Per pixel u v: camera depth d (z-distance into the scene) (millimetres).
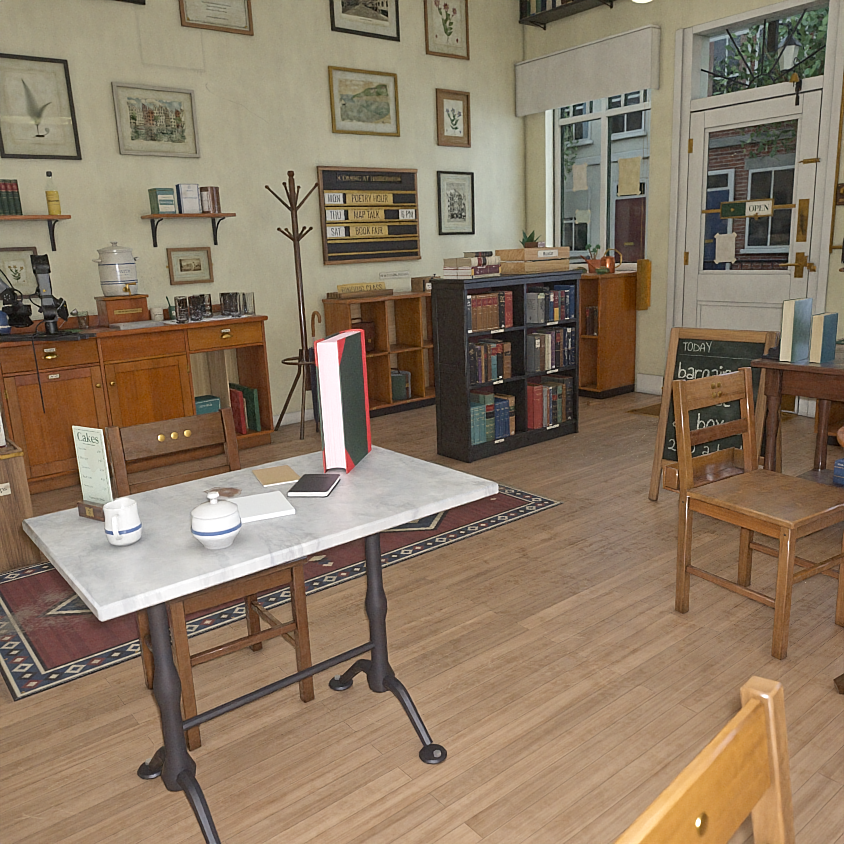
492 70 6499
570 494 3923
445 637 2557
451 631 2595
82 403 4379
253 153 5278
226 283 5304
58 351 4248
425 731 1984
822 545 3161
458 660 2413
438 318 4533
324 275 5785
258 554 1483
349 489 1855
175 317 4980
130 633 2668
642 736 2010
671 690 2206
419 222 6268
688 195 5720
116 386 4477
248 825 1759
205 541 1502
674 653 2399
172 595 1364
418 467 2012
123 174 4765
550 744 1994
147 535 1609
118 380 4486
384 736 2056
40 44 4372
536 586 2903
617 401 6064
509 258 4702
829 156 4884
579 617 2652
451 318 4440
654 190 5931
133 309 4685
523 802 1793
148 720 2173
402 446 4998
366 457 2129
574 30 6241
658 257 6011
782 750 813
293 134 5443
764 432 3668
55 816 1814
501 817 1749
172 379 4690
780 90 5067
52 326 4061
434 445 4987
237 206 5266
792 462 4294
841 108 4779
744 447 2720
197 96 4976
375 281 6087
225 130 5128
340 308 5615
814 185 5009
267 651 2518
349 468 2000
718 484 2569
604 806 1769
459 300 4348
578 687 2241
